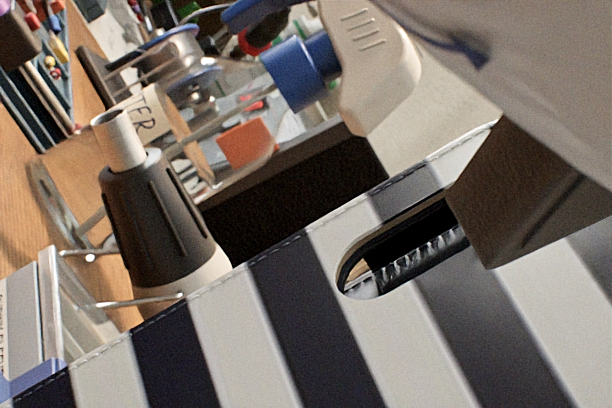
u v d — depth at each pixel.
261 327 0.230
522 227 0.066
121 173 0.561
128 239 0.567
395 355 0.213
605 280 0.205
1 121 0.648
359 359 0.216
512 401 0.198
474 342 0.208
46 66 0.799
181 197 0.570
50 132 0.707
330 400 0.213
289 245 0.240
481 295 0.214
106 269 0.684
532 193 0.064
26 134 0.675
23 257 0.563
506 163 0.065
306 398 0.215
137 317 0.690
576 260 0.210
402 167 1.428
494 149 0.065
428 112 1.495
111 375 0.238
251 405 0.219
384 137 1.500
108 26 1.146
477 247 0.071
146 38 1.316
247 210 0.928
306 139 0.906
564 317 0.204
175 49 0.952
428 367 0.209
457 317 0.213
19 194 0.609
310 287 0.231
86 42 0.999
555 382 0.197
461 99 1.481
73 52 0.927
